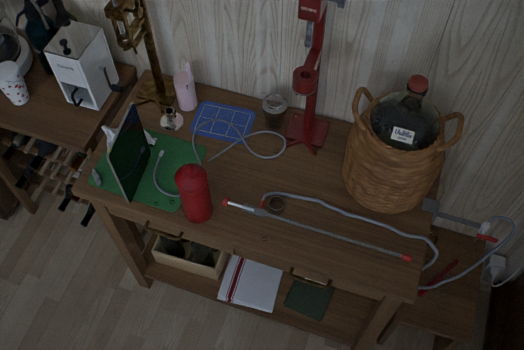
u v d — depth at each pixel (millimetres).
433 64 1327
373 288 1344
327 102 1592
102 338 2119
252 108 1659
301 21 1363
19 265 2292
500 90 1316
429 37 1262
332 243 1408
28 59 1736
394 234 1420
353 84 1490
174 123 1623
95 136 1634
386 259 1381
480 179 1636
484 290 2209
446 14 1190
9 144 2066
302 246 1405
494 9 1133
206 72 1670
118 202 1482
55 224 2402
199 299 2208
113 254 2320
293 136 1584
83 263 2298
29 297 2212
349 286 1470
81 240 2358
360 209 1462
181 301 2204
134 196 1488
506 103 1344
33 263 2298
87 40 1490
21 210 2443
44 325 2147
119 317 2167
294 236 1421
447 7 1174
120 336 2124
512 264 1986
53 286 2240
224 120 1622
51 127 1628
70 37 1499
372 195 1385
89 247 2339
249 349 2094
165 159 1555
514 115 1367
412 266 1369
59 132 1617
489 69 1274
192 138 1588
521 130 1402
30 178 2440
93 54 1524
